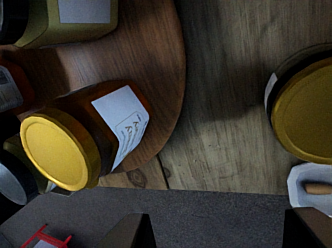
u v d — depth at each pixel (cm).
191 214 122.8
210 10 17.7
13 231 313.2
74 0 12.3
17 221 279.7
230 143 22.9
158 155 29.1
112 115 15.0
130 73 19.3
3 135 35.9
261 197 96.2
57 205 198.8
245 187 24.8
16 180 18.7
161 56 17.2
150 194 130.2
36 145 14.3
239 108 20.6
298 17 15.5
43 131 13.1
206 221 120.1
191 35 19.3
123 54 18.6
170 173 29.1
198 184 27.8
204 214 118.0
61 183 15.4
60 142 12.9
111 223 170.2
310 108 12.4
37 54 23.2
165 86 18.4
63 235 230.8
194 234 130.6
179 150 26.4
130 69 19.1
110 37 18.4
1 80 22.7
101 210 166.9
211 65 19.8
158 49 17.0
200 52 19.7
